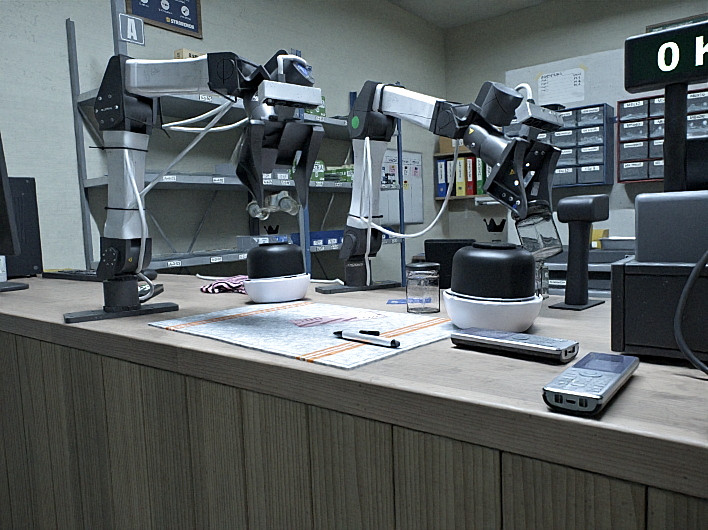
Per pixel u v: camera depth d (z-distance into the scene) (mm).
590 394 443
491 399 497
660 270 577
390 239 3625
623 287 601
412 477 547
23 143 2230
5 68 2172
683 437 400
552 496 460
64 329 986
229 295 1277
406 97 1083
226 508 741
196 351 748
